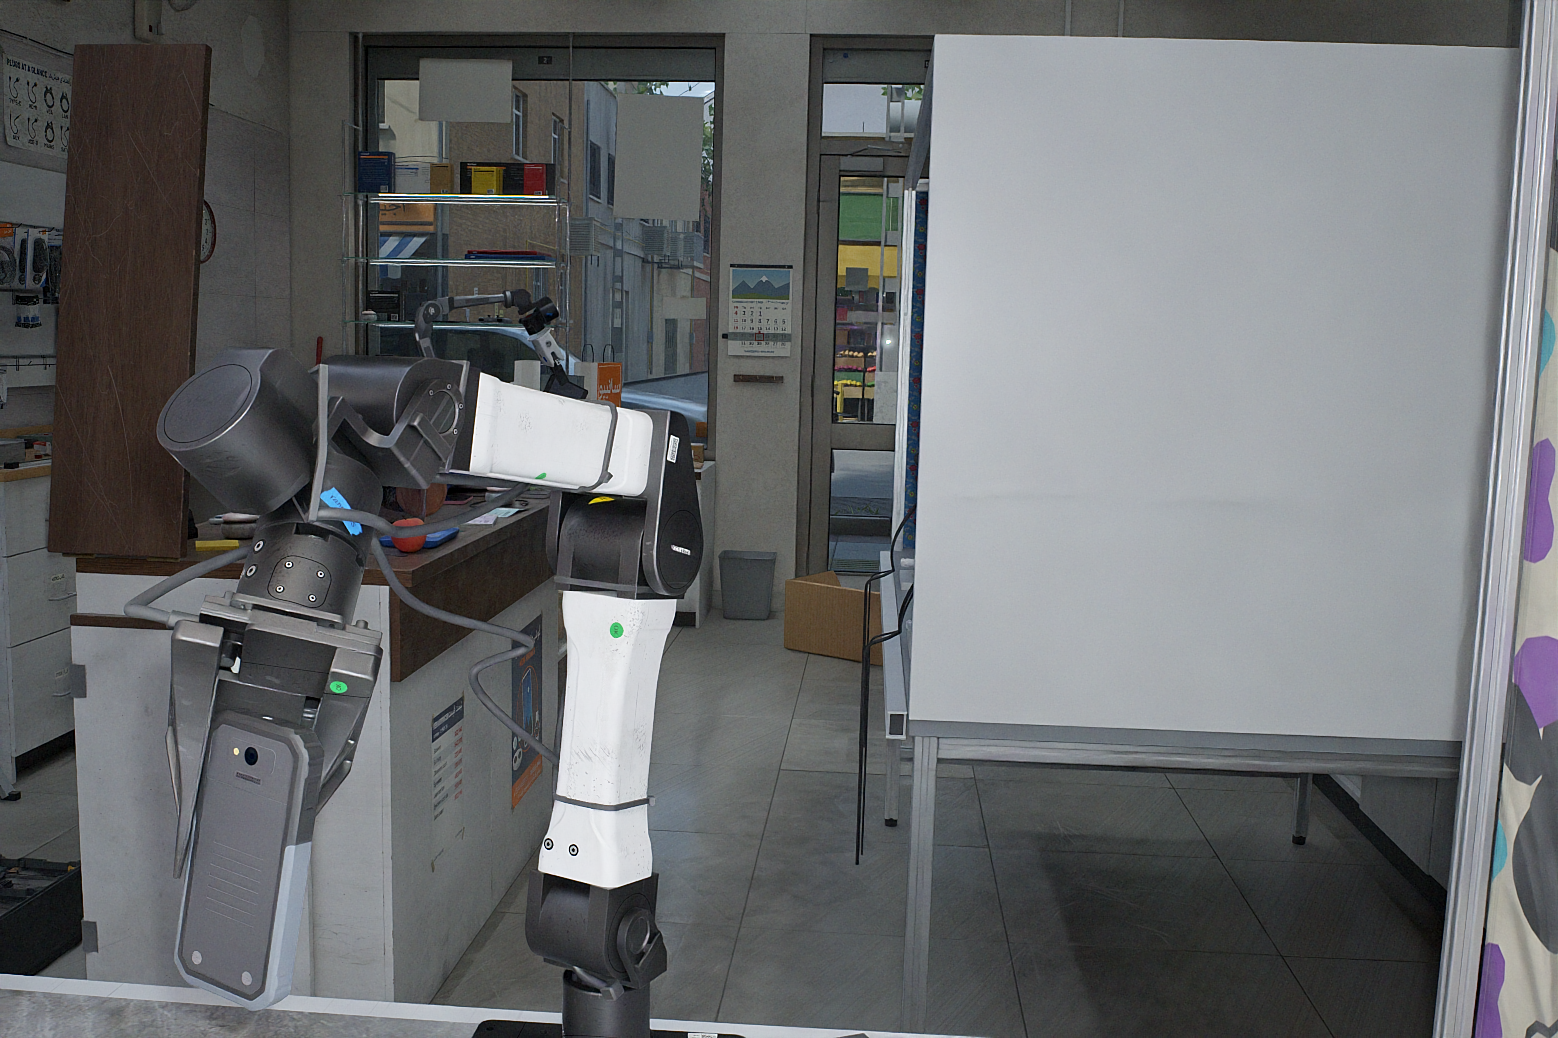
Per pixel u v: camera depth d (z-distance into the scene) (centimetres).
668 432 93.3
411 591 251.7
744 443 686.1
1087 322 198.6
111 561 249.2
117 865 253.1
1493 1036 98.6
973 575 204.0
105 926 254.7
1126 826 391.8
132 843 252.3
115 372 246.5
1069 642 204.2
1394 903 339.4
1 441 416.9
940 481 202.7
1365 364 196.5
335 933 254.2
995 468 201.9
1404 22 638.0
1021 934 317.5
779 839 374.7
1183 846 376.7
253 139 646.8
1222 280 196.6
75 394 247.0
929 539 203.8
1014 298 198.9
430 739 271.8
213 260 613.1
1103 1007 282.6
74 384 247.0
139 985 111.1
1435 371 196.0
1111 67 194.2
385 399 72.7
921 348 375.3
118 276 246.8
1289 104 193.1
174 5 569.7
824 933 315.6
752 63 664.1
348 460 72.2
